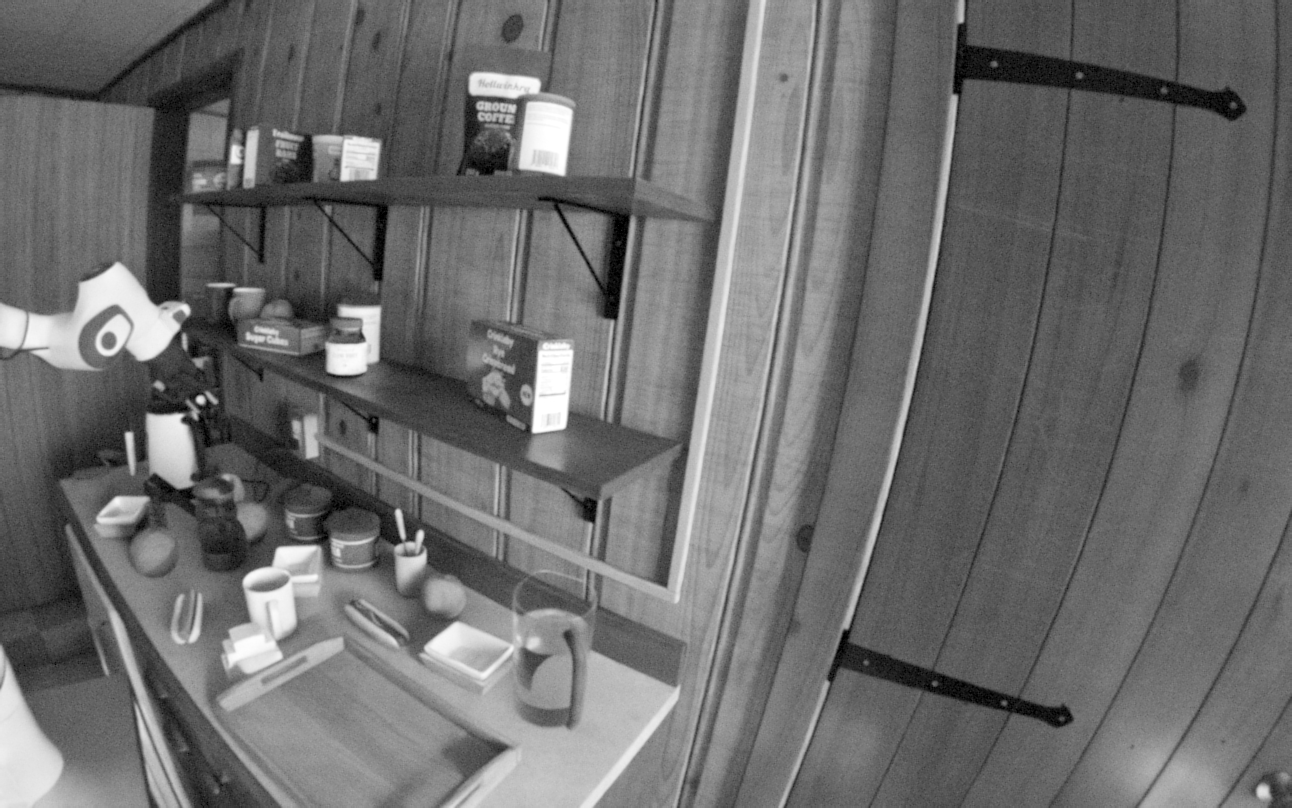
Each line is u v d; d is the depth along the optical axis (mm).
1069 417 560
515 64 745
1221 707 484
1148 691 533
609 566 877
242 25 1271
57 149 1397
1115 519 545
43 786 478
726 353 747
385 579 1009
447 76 913
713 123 705
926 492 652
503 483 975
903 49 565
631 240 790
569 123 659
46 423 1567
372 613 856
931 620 666
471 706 740
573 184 569
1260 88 392
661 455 731
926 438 644
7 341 582
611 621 878
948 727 668
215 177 1059
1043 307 559
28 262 1411
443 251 963
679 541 806
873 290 631
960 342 610
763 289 710
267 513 1151
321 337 1058
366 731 642
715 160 712
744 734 819
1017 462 595
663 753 902
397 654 816
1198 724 499
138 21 1387
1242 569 469
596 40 764
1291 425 429
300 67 1132
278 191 850
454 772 611
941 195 590
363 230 1067
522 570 984
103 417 1762
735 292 729
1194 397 486
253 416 1427
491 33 851
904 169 592
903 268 611
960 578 643
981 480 618
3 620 1429
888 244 615
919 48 557
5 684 462
